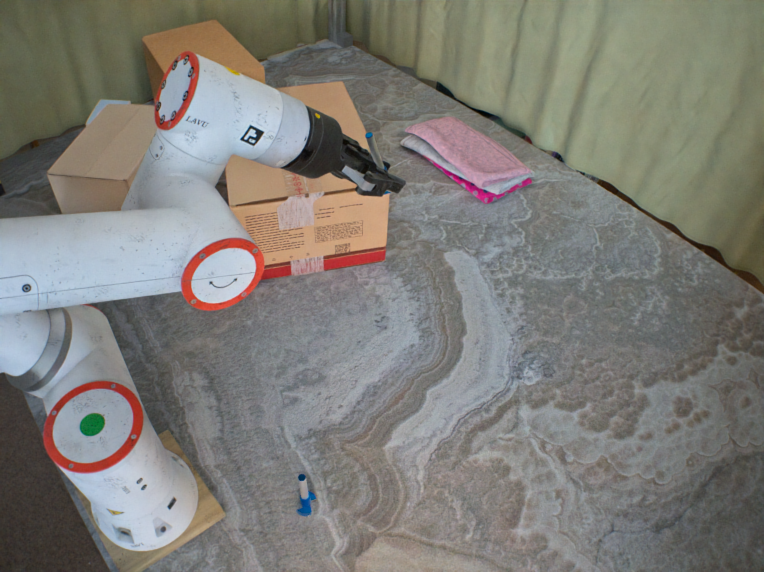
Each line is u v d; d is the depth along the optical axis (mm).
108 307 990
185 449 811
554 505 773
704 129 1055
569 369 939
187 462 782
